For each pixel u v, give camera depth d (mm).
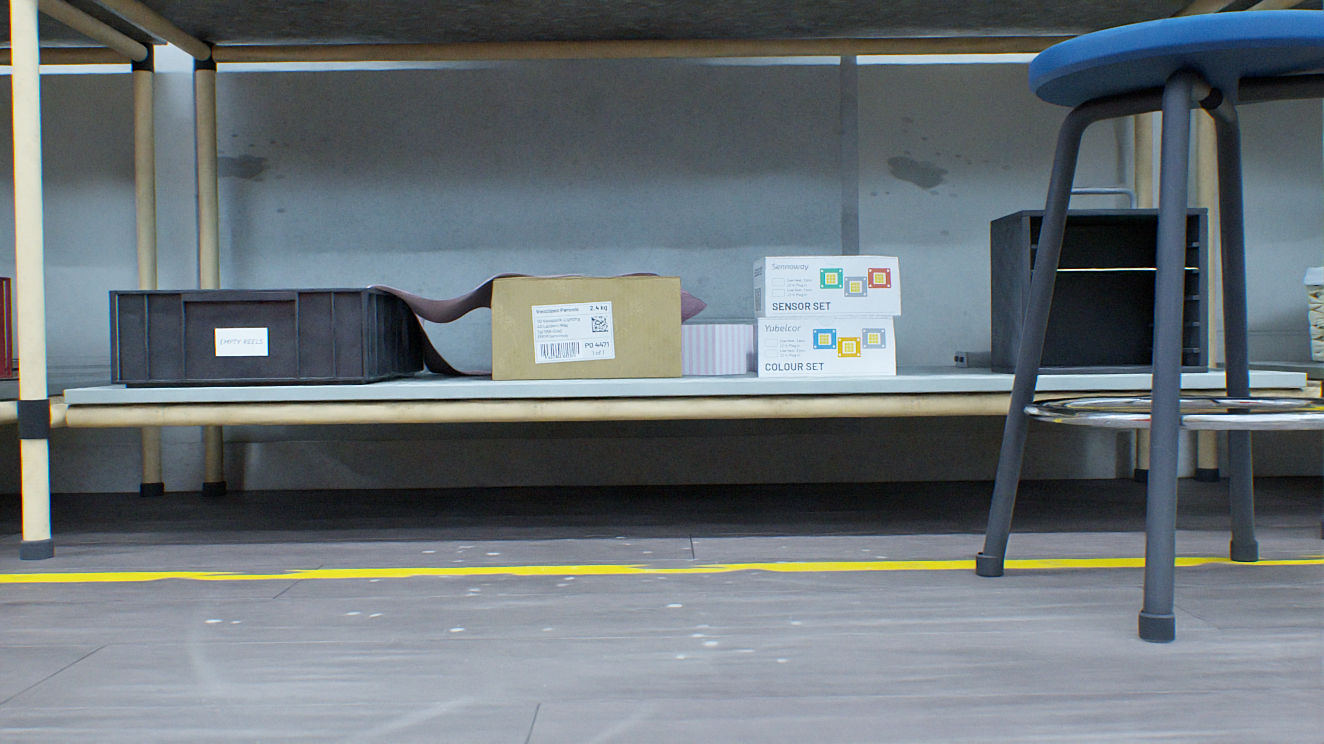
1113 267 1723
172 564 1443
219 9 1888
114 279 2157
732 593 1239
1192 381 1536
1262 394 1545
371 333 1582
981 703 860
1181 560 1381
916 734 795
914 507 1837
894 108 2159
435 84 2153
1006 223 1643
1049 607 1158
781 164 2160
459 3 1872
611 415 1541
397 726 826
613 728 816
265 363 1537
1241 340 1324
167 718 850
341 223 2158
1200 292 1579
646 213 2161
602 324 1646
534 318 1639
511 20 1975
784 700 873
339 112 2153
